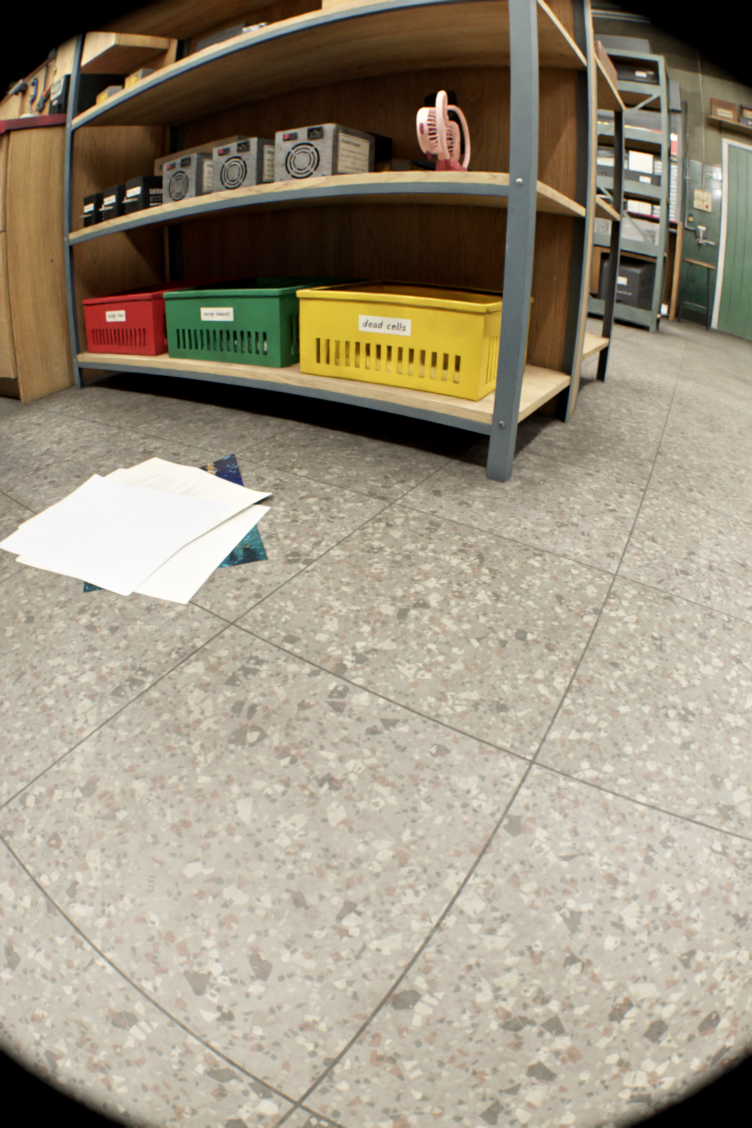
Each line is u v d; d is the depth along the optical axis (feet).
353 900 0.981
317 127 2.204
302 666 1.565
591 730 1.367
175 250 4.605
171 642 1.622
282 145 2.352
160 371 3.587
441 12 1.625
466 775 1.259
